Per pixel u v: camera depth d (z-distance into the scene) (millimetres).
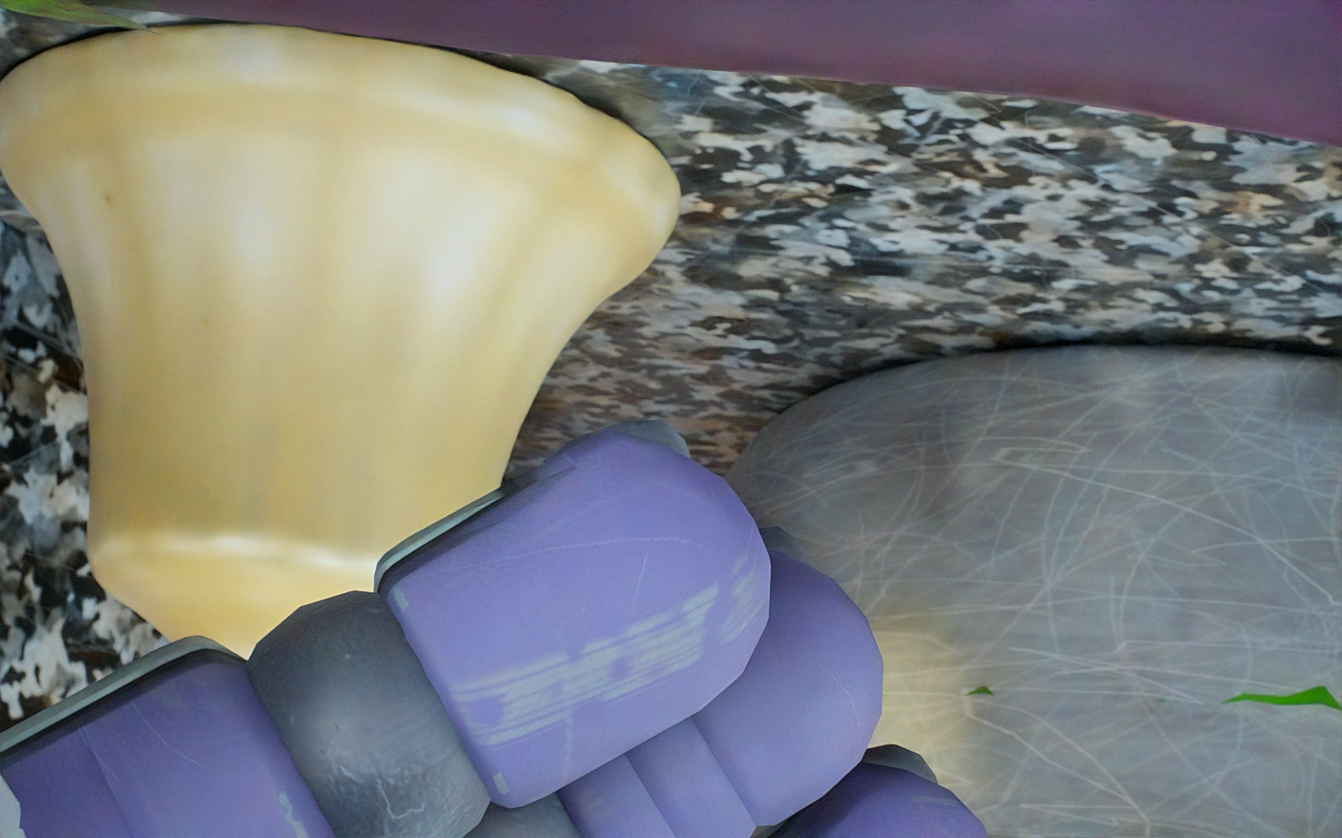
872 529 358
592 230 319
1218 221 327
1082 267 347
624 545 136
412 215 304
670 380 410
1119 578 337
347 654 134
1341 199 316
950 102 301
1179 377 360
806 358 394
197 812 131
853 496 366
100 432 315
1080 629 333
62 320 377
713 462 452
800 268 357
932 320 372
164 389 306
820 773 151
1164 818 316
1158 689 326
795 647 149
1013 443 358
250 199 302
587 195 314
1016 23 184
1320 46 182
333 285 304
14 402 368
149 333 308
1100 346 369
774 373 402
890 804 159
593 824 148
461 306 310
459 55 299
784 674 149
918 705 334
